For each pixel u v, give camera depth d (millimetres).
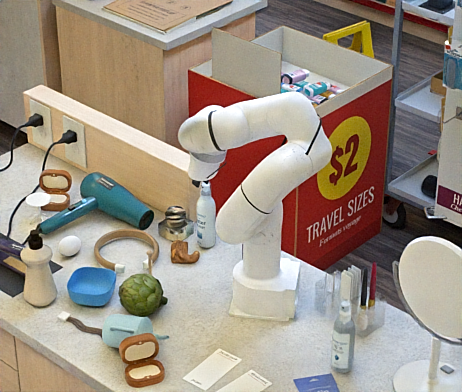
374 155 4361
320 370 2500
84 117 3097
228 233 2468
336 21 6221
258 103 2430
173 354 2542
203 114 2529
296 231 4157
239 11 4440
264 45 4476
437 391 2413
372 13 6208
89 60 4546
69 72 4661
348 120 4149
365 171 4354
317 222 4235
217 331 2607
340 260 4439
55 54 4770
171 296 2712
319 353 2546
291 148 2359
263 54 3953
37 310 2669
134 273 2785
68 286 2678
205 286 2743
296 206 4108
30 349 2669
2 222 2963
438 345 2385
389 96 4293
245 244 2599
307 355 2540
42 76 4794
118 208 2926
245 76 4052
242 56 4024
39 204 2914
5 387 2822
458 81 3551
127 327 2502
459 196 3796
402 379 2446
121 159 3031
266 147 4096
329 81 4449
